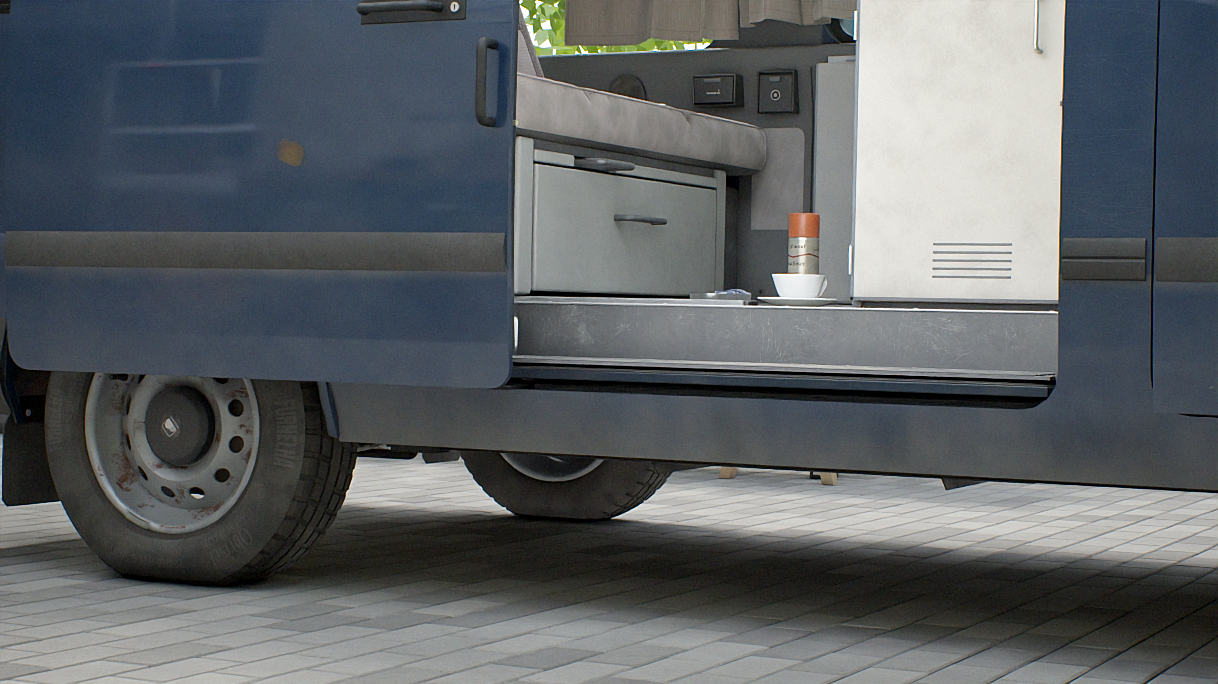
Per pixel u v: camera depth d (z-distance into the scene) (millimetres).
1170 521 5827
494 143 3578
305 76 3749
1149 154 3187
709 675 3194
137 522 4110
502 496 5514
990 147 3645
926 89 3696
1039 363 3521
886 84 3728
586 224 4398
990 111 3645
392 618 3706
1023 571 4592
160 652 3290
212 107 3839
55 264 4005
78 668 3138
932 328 3603
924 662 3352
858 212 3753
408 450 3877
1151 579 4500
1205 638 3678
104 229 3953
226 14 3829
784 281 3939
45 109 4013
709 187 4957
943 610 3973
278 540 3988
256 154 3796
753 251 5329
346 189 3712
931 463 3402
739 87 5306
